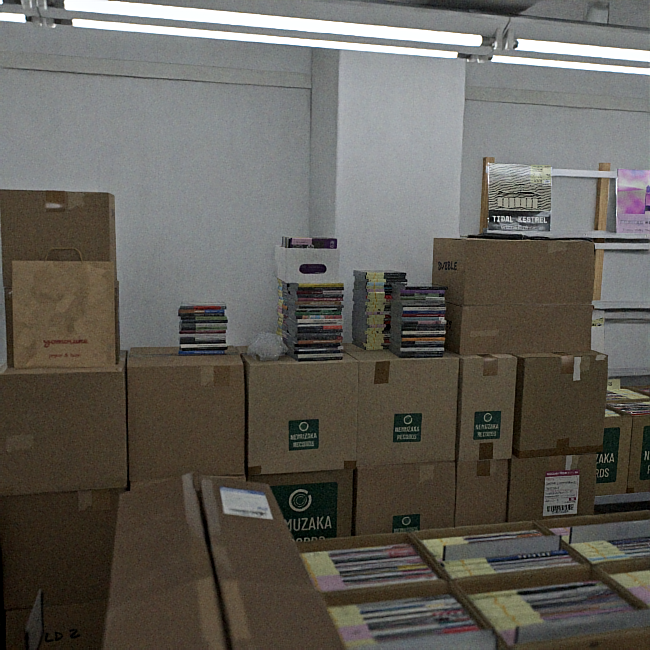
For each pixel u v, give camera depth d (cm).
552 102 324.6
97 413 199.2
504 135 323.7
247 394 214.8
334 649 99.0
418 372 226.8
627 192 337.7
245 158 297.2
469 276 232.8
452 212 273.7
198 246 297.4
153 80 284.3
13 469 195.6
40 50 273.0
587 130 333.4
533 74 323.1
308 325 216.4
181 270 297.1
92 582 206.8
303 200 305.5
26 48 271.7
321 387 217.7
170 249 294.8
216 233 298.5
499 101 318.5
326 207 275.8
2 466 194.7
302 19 188.5
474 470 236.6
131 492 156.7
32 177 278.4
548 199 327.9
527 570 156.7
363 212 265.2
